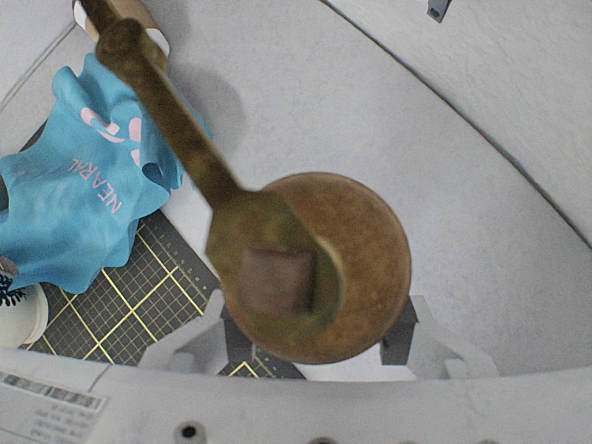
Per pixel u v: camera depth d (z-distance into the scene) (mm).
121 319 331
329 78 338
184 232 337
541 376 77
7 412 64
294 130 336
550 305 292
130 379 77
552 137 247
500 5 193
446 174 316
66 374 76
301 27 348
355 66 337
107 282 337
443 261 308
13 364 77
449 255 308
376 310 77
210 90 350
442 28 256
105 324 333
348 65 338
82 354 332
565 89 201
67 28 388
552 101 220
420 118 324
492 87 264
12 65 388
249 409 72
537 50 197
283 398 74
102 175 336
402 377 301
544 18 174
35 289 337
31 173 315
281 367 310
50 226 311
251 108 343
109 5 63
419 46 299
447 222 312
